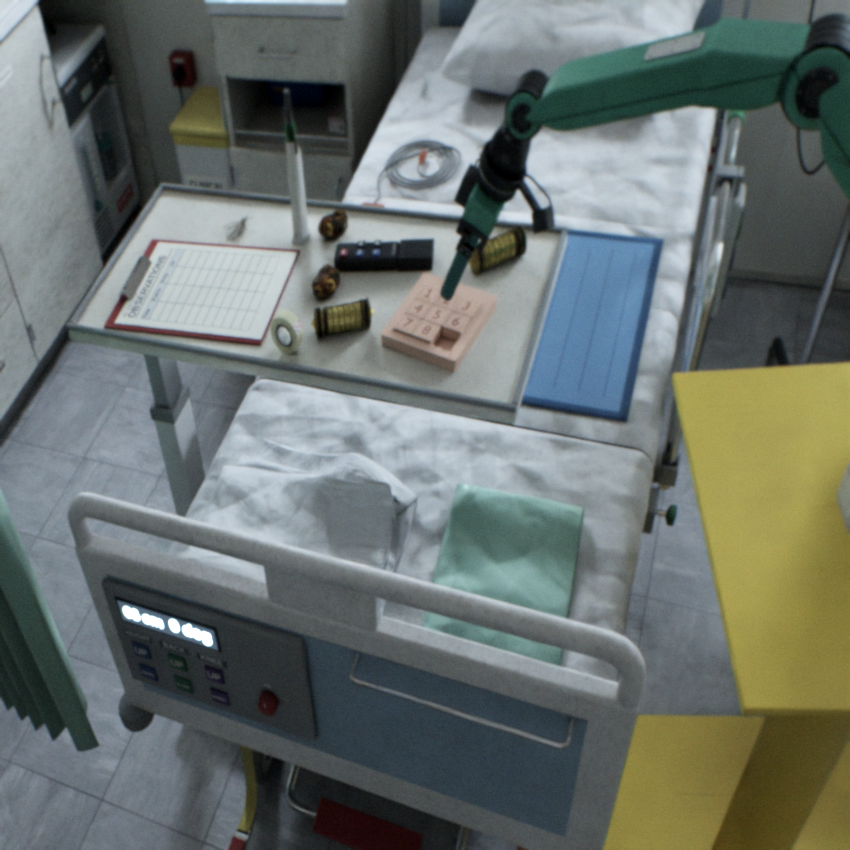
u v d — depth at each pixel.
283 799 2.147
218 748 2.252
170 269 1.659
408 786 1.483
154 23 3.161
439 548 1.582
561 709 1.195
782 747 1.522
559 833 1.379
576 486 1.605
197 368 3.064
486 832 1.470
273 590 1.307
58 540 2.736
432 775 1.429
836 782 1.933
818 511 1.246
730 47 0.982
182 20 3.110
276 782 2.174
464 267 1.273
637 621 2.246
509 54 2.231
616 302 1.843
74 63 3.055
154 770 2.249
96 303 1.649
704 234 1.989
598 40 2.146
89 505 1.376
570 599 1.472
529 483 1.628
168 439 1.941
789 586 1.191
